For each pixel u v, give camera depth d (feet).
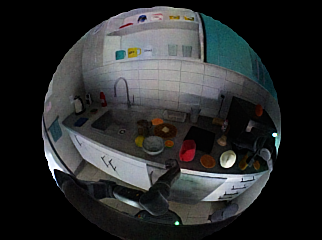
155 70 2.827
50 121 2.093
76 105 3.145
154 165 1.952
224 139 2.136
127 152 2.054
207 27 0.978
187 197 2.701
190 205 3.325
